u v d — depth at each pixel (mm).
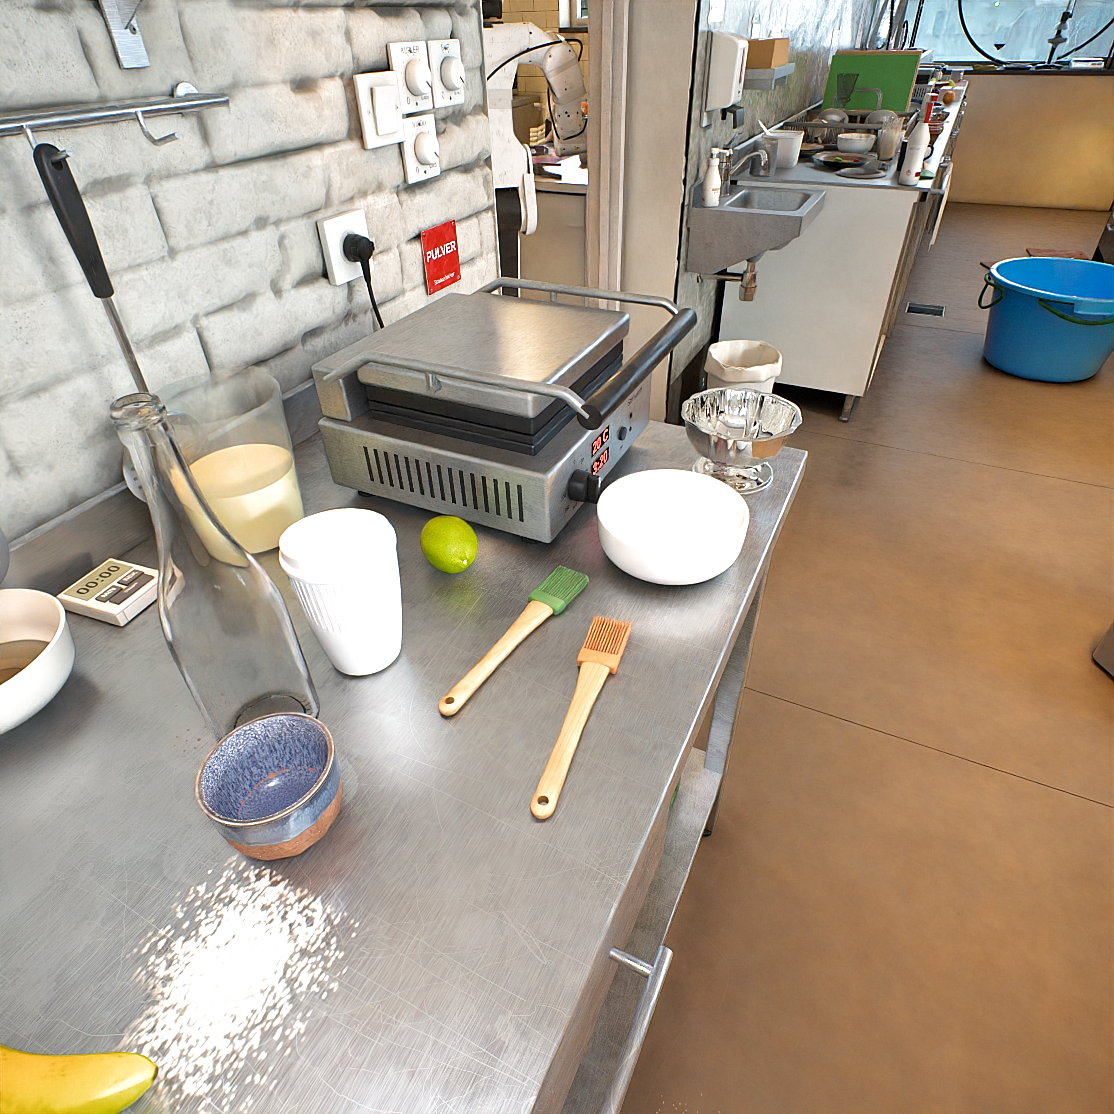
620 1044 968
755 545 756
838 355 2761
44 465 705
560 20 5128
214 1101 376
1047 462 2603
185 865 482
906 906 1328
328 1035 399
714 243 2291
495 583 715
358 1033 399
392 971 425
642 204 2262
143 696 605
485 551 759
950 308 3955
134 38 669
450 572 709
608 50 2000
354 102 945
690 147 2141
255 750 501
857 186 2421
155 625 676
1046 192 5807
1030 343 3064
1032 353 3081
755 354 2752
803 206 2242
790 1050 1148
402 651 641
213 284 819
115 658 642
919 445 2725
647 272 2379
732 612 673
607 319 821
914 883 1362
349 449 791
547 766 529
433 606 689
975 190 6008
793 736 1645
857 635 1906
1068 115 5491
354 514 593
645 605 683
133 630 671
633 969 528
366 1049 393
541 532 729
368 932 444
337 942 439
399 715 582
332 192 949
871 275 2554
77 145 655
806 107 3538
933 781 1541
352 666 603
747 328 2861
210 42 748
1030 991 1209
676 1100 1099
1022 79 5493
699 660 624
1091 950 1259
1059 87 5426
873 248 2503
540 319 826
